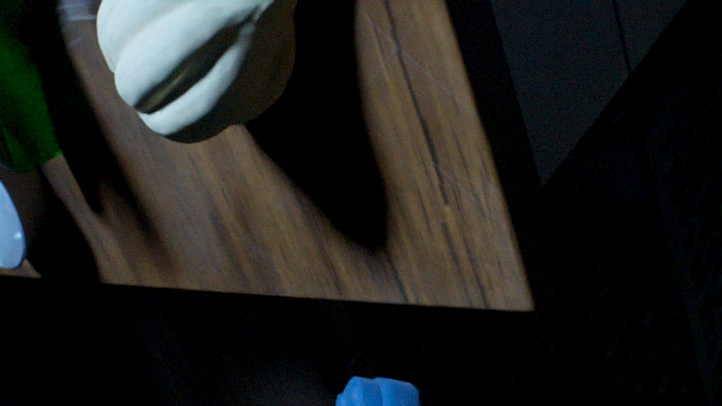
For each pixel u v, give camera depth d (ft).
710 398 2.415
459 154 0.726
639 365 2.811
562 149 0.964
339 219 0.867
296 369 6.108
